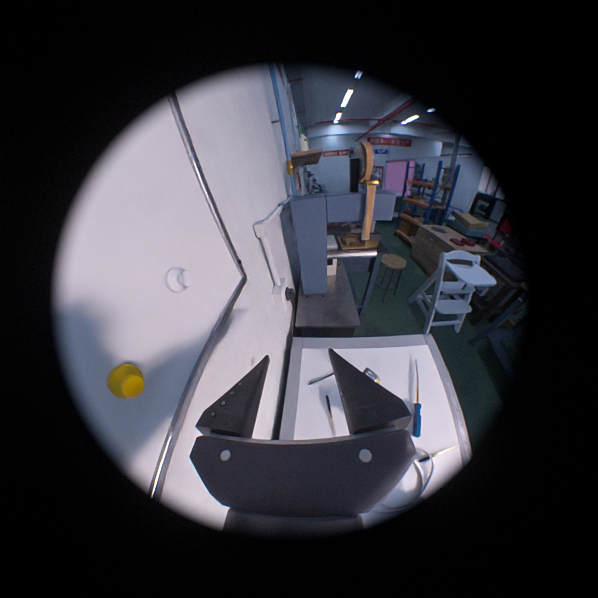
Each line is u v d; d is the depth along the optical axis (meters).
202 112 0.109
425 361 0.385
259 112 0.286
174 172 0.093
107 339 0.055
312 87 1.654
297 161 0.914
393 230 3.044
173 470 0.079
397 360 0.417
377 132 3.648
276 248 0.482
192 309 0.130
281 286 0.432
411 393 0.334
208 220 0.148
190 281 0.110
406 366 0.395
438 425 0.245
